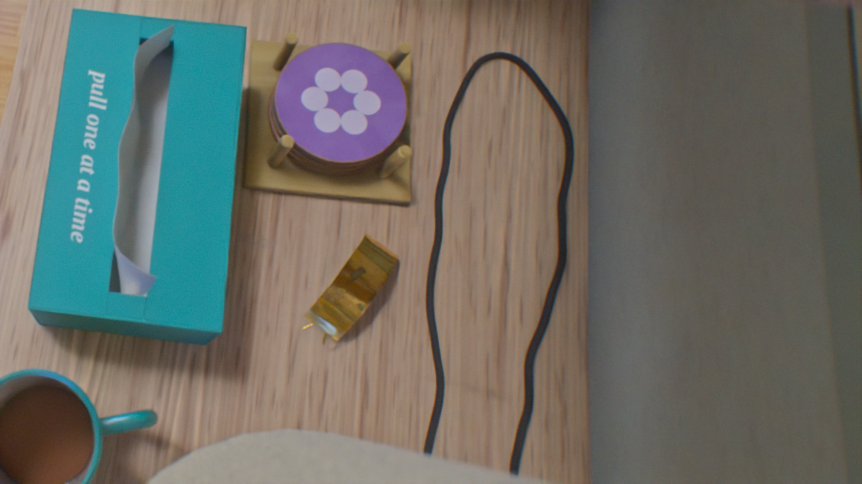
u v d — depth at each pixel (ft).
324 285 1.750
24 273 1.758
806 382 1.198
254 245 1.777
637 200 1.637
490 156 1.839
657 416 1.480
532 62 1.907
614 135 1.754
